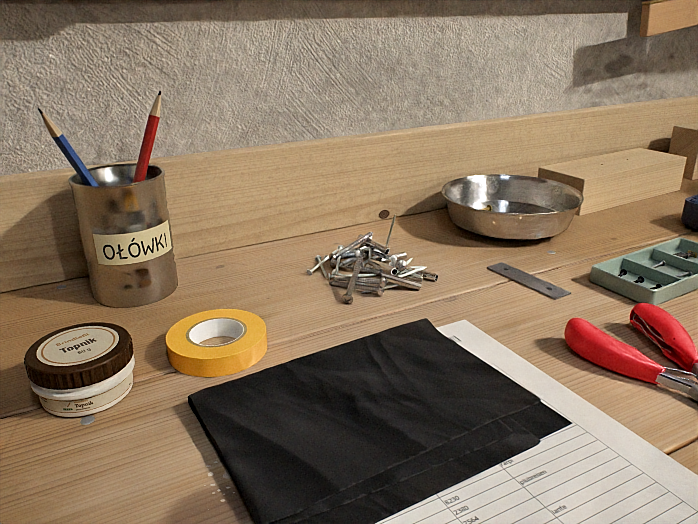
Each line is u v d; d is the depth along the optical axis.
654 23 0.723
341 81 0.635
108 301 0.495
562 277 0.542
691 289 0.509
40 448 0.338
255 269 0.567
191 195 0.576
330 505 0.291
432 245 0.619
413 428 0.342
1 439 0.345
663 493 0.300
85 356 0.361
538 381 0.391
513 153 0.753
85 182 0.460
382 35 0.639
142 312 0.489
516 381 0.391
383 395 0.371
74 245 0.541
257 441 0.333
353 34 0.623
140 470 0.321
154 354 0.429
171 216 0.574
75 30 0.504
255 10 0.568
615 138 0.833
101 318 0.480
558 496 0.299
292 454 0.323
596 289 0.518
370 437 0.335
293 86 0.611
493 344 0.434
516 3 0.706
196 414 0.362
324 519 0.284
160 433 0.348
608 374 0.399
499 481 0.309
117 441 0.342
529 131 0.753
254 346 0.410
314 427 0.344
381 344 0.425
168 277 0.511
